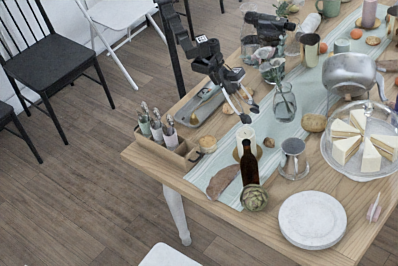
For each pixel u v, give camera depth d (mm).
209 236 2534
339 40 2124
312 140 1878
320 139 1876
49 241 2651
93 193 2836
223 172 1815
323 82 1942
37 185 2938
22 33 3060
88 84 3532
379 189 1686
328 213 1616
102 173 2931
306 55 2107
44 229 2710
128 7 3293
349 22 2347
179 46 3693
